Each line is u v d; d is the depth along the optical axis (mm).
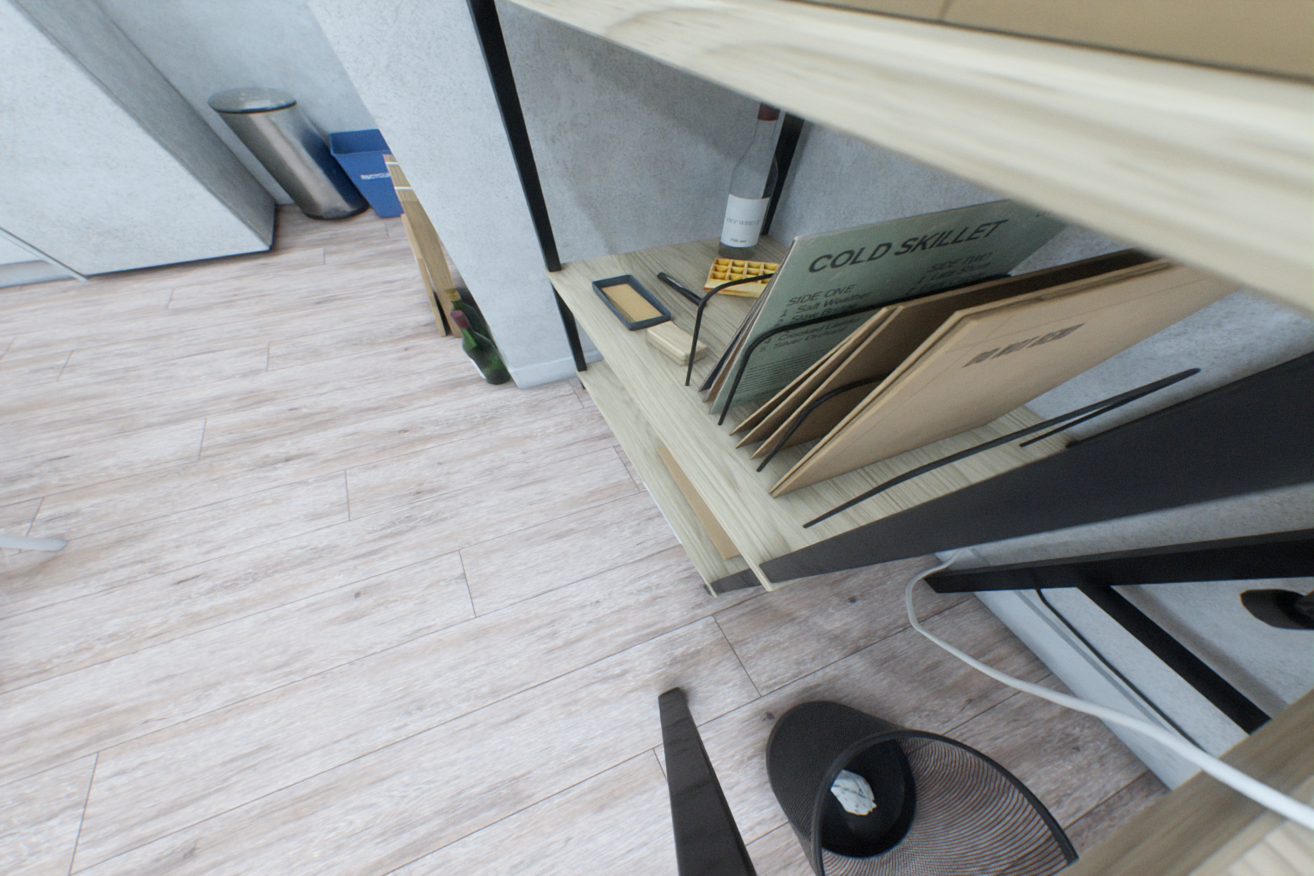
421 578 812
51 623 751
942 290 397
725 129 694
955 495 147
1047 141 73
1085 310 213
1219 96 59
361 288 1450
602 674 712
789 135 665
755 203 669
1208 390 410
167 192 1288
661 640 747
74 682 694
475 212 674
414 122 540
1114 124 65
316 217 1762
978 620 777
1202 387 413
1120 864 120
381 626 756
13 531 861
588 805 606
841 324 401
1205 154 59
